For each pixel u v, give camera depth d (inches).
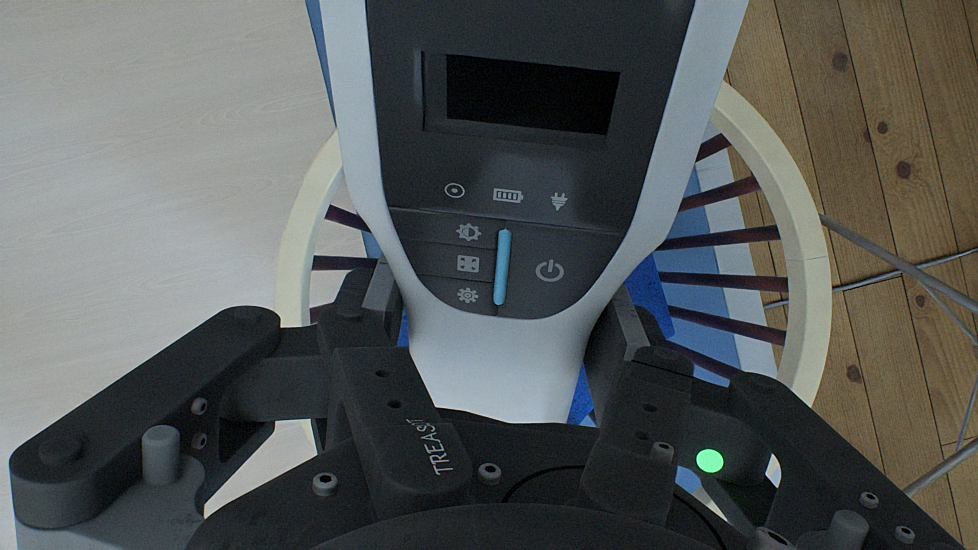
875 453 59.79
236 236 25.19
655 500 4.01
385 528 2.72
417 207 5.82
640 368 6.01
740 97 13.91
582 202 5.58
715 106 13.92
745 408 5.81
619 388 5.26
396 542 2.62
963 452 50.23
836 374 59.52
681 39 4.47
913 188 59.39
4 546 25.16
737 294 26.09
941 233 59.55
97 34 24.87
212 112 25.07
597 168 5.31
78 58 24.87
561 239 5.91
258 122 25.13
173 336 25.20
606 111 5.03
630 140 5.09
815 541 4.84
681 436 4.81
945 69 59.25
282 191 25.21
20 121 24.85
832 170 59.11
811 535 4.89
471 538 2.57
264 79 25.10
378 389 4.79
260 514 3.97
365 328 5.94
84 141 24.94
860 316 59.49
